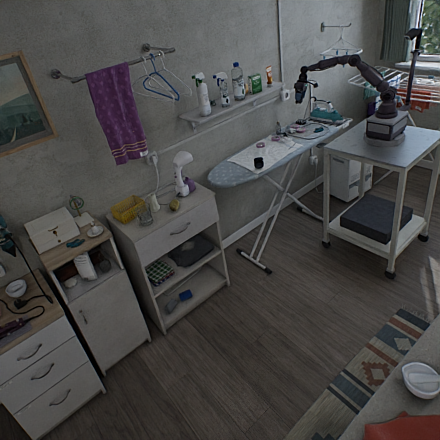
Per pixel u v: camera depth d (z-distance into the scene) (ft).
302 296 8.594
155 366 7.696
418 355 4.034
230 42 8.208
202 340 8.026
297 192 11.802
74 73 6.366
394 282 8.548
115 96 5.937
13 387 5.978
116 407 7.123
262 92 8.325
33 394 6.262
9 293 6.396
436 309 7.816
